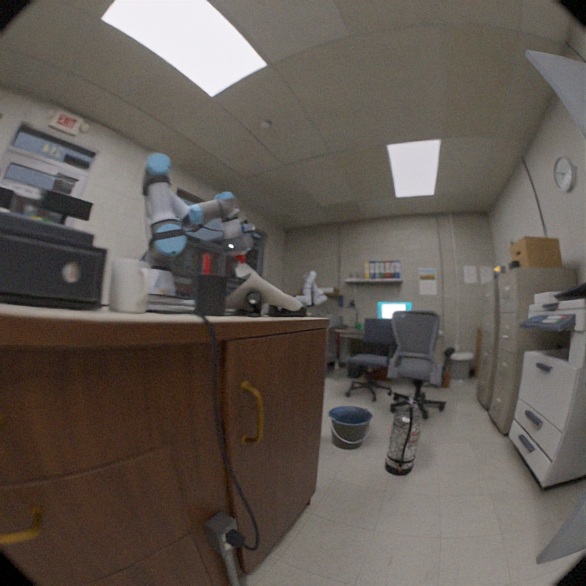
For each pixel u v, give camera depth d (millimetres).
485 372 1679
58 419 136
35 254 167
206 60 977
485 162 1710
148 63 867
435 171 2143
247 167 2464
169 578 153
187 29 678
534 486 424
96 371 194
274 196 3217
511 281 1220
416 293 3299
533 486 428
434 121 1419
